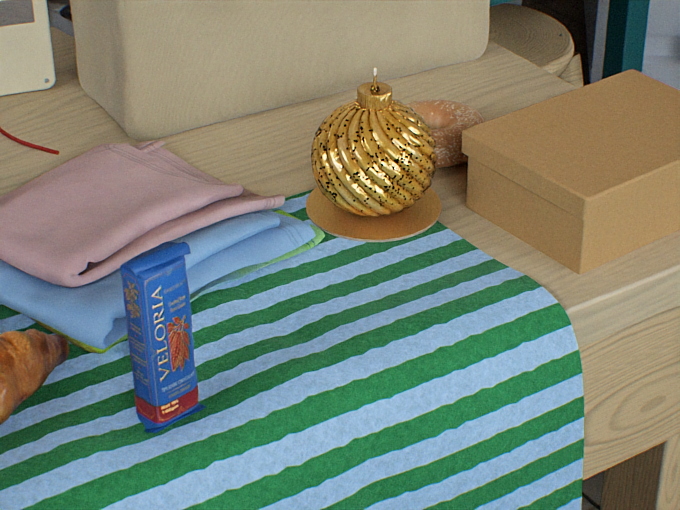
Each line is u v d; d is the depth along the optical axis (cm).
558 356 95.5
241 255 98.6
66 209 102.8
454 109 116.6
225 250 98.6
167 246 81.0
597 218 98.9
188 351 83.8
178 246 81.0
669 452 117.4
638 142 103.7
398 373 90.2
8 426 85.6
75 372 90.2
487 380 92.7
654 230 103.7
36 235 98.3
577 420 97.9
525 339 94.4
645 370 107.1
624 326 100.9
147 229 99.5
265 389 87.9
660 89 111.2
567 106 108.7
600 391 105.2
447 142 112.6
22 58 123.4
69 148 116.5
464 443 92.6
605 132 105.0
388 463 90.0
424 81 127.4
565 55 216.2
